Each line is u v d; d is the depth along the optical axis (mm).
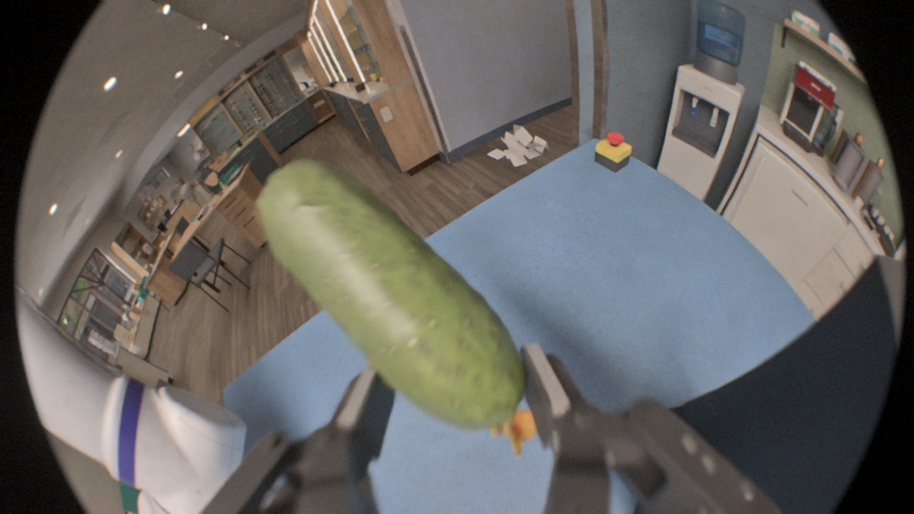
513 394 75
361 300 69
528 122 2227
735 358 230
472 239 503
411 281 72
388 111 1623
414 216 1801
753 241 560
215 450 160
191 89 2191
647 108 734
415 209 1845
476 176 1892
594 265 403
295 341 473
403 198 1968
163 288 2239
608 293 369
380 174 2315
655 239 394
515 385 76
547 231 469
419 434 322
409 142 1896
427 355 67
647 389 270
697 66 511
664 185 457
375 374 87
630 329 327
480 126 2005
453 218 1685
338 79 3249
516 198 539
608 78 529
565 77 2036
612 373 301
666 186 454
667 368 275
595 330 344
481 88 1751
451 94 1673
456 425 75
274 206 73
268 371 445
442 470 284
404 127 1784
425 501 259
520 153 1866
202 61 1635
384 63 1354
